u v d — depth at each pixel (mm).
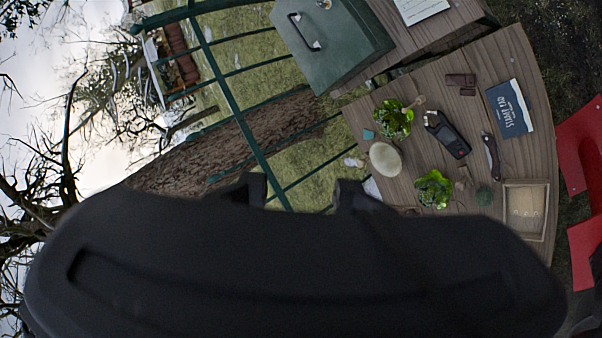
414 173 610
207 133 1829
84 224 51
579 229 225
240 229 65
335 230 69
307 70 554
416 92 482
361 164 701
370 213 78
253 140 894
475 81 332
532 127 255
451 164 486
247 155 1883
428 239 65
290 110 2030
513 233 60
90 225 52
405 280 50
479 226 71
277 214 75
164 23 740
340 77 474
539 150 264
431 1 279
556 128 561
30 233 883
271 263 55
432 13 292
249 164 1957
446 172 510
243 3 919
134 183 1502
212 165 1708
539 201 285
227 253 56
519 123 279
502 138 339
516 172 331
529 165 296
